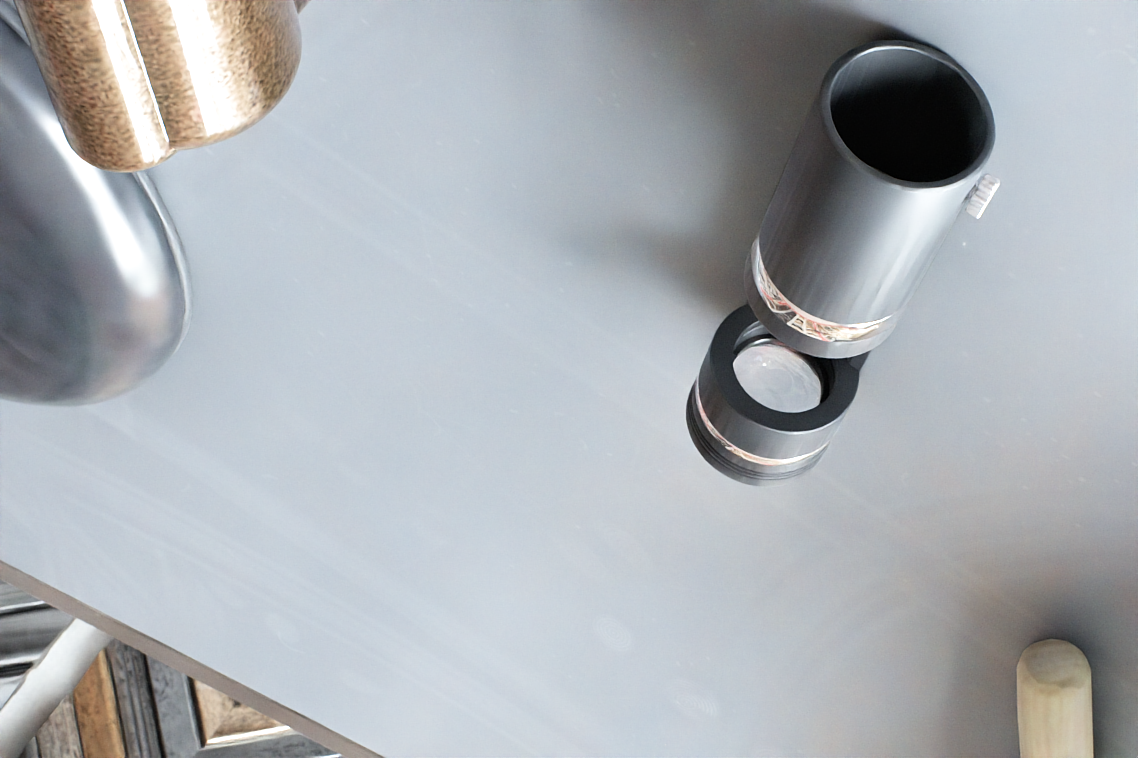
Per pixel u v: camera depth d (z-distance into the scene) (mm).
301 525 612
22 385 571
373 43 428
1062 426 414
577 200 434
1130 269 373
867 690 528
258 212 496
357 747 720
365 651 657
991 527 451
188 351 565
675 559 524
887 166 379
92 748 1834
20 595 1854
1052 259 381
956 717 517
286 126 464
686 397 469
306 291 513
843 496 469
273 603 663
